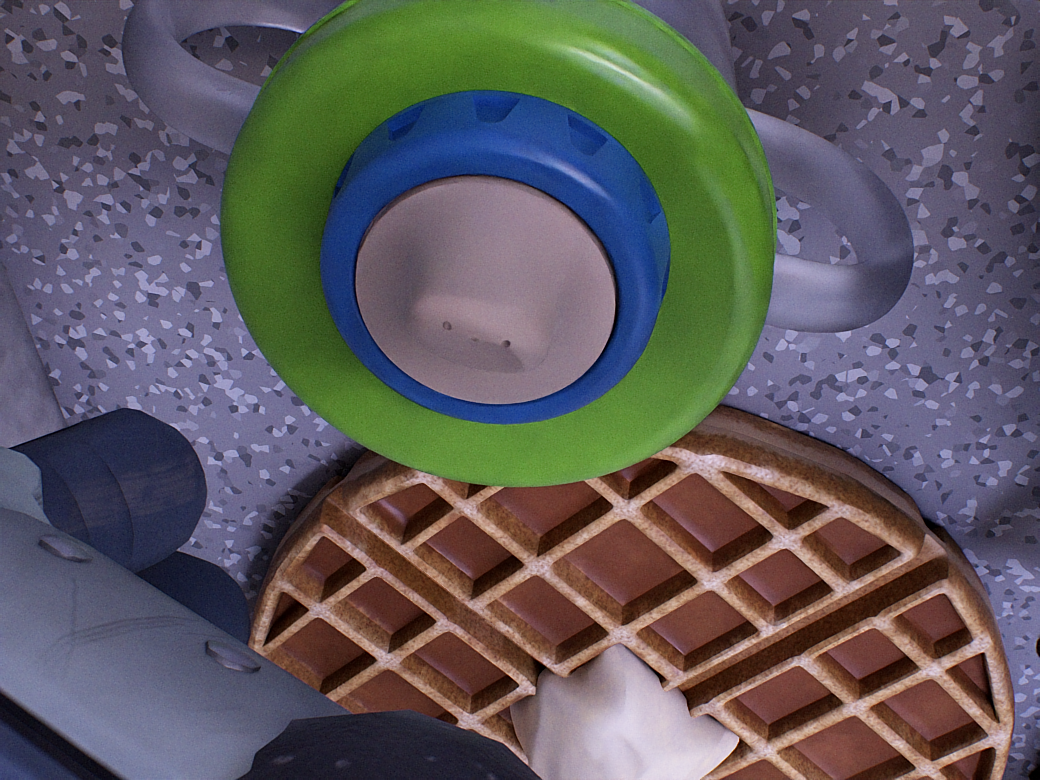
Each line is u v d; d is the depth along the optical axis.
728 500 0.271
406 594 0.293
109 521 0.093
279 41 0.237
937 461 0.273
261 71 0.241
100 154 0.256
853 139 0.234
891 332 0.256
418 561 0.287
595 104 0.154
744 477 0.261
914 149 0.233
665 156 0.157
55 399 0.298
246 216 0.169
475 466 0.190
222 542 0.315
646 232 0.153
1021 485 0.274
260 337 0.181
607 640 0.293
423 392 0.169
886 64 0.225
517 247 0.142
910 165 0.235
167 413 0.293
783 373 0.265
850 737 0.310
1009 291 0.248
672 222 0.162
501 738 0.319
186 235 0.264
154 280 0.272
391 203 0.154
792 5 0.221
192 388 0.288
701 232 0.162
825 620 0.288
